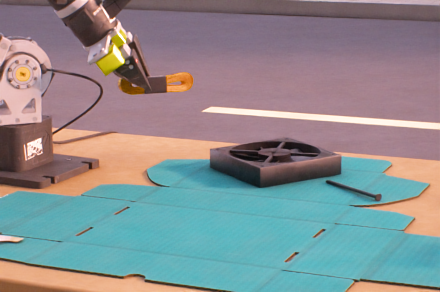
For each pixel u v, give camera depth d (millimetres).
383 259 1159
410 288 1087
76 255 1182
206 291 1086
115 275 1124
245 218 1299
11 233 1257
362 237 1227
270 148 1511
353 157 1562
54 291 1107
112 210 1336
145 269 1139
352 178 1458
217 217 1304
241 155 1507
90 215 1318
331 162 1466
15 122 1483
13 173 1478
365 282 1104
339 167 1474
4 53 1461
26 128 1482
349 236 1231
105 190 1419
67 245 1214
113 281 1116
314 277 1110
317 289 1079
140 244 1214
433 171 1498
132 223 1286
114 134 1729
